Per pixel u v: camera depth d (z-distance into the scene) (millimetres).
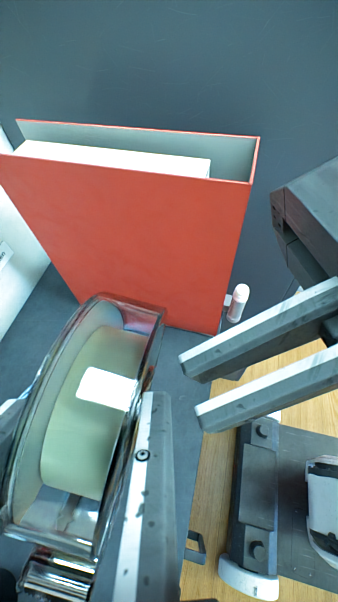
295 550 859
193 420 414
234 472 1026
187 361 94
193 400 431
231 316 488
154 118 358
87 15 286
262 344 86
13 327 518
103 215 297
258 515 893
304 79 287
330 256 82
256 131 341
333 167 84
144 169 257
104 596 315
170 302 424
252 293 638
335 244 75
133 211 280
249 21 261
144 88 331
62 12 289
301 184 86
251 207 438
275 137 342
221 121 341
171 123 358
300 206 85
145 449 61
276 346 93
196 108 336
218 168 295
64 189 280
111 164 264
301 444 1019
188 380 448
